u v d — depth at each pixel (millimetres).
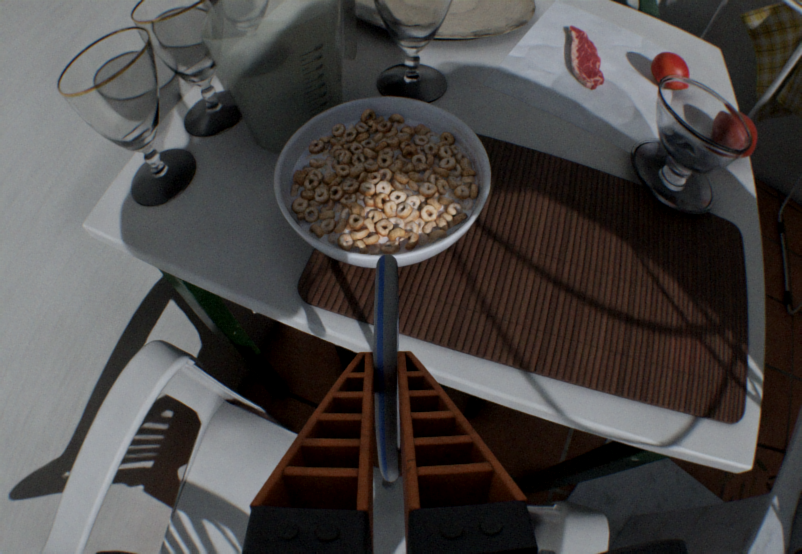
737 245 388
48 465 480
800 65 615
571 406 330
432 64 519
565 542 350
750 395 318
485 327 358
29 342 425
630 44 559
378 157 372
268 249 402
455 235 324
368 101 395
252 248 403
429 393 124
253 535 75
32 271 410
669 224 401
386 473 171
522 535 75
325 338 380
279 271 391
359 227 344
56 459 497
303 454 104
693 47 576
